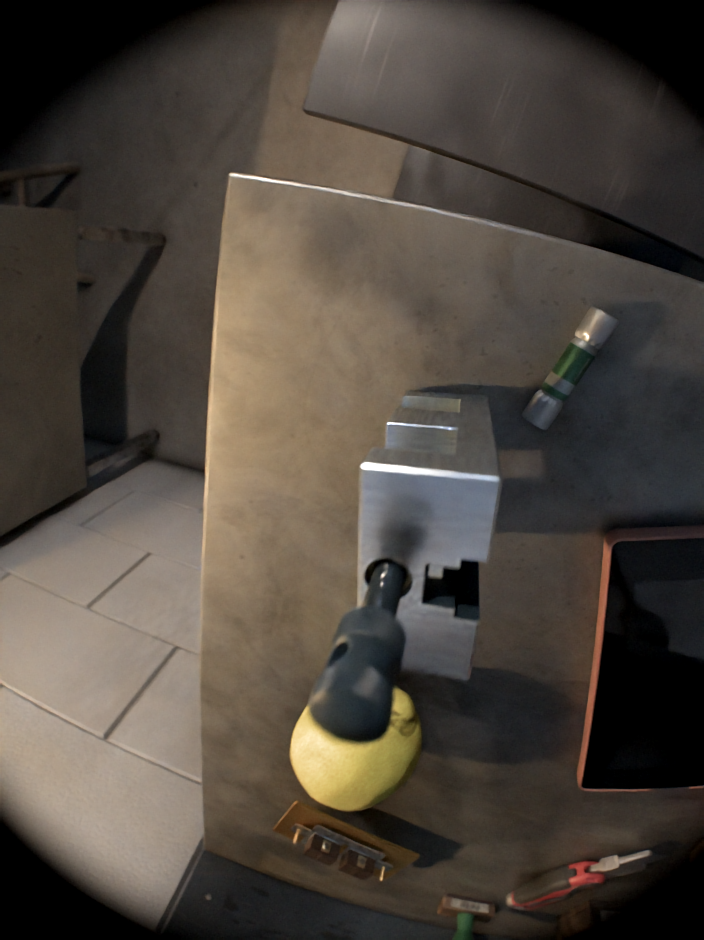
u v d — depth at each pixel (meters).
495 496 0.114
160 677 0.705
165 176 1.024
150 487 1.206
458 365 0.198
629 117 0.281
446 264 0.183
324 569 0.261
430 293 0.189
